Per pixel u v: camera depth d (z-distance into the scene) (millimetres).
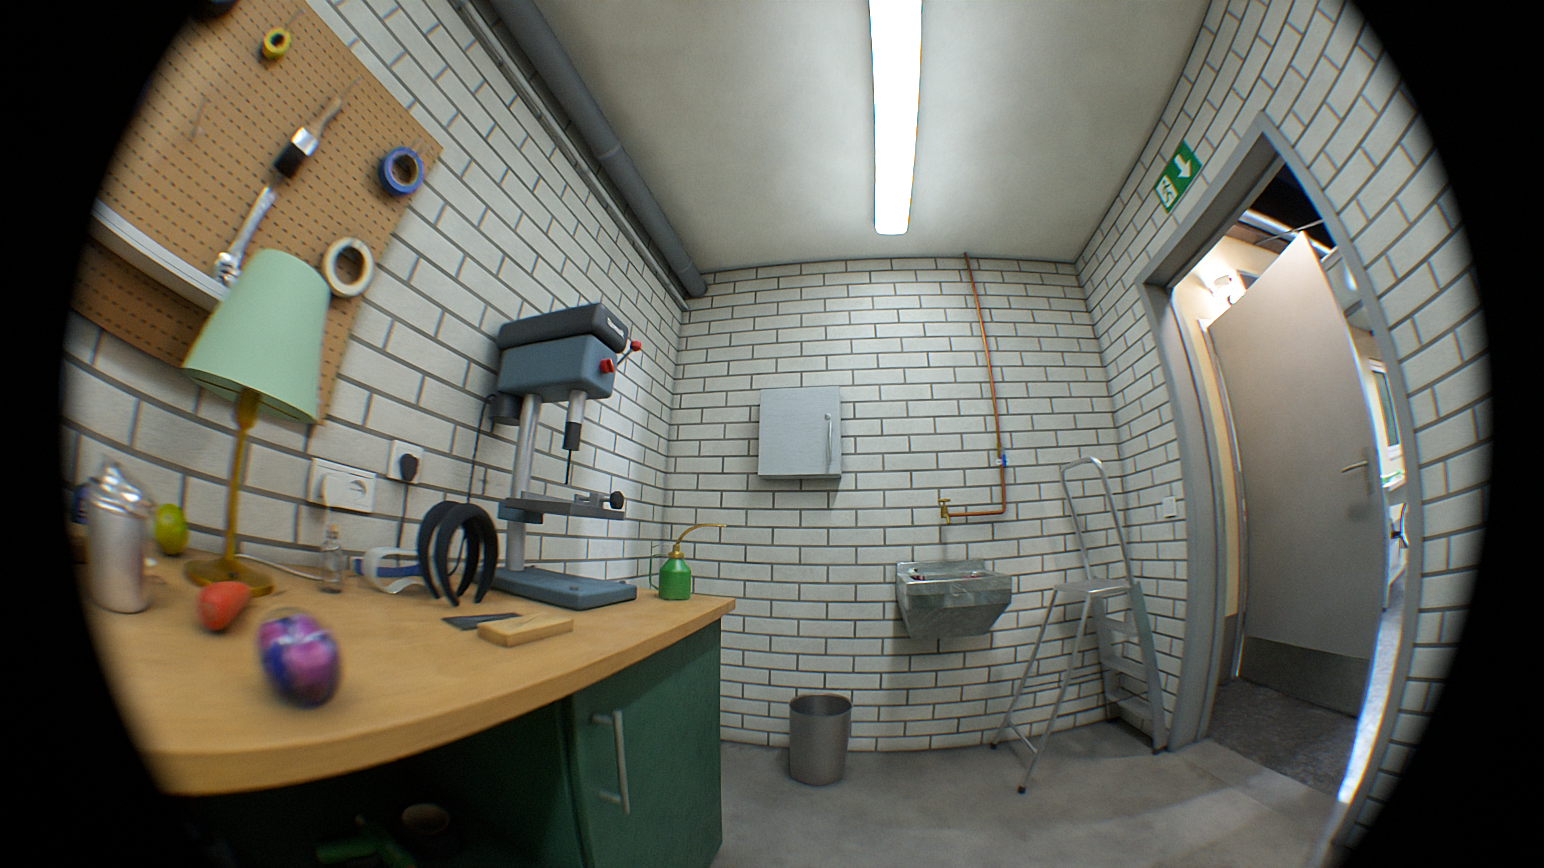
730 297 2186
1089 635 1383
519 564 792
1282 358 886
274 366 217
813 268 2139
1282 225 1210
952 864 640
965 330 1887
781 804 1065
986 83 985
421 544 471
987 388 1792
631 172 1351
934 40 867
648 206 1534
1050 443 1663
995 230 1751
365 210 460
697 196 1676
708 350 2121
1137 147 1006
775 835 879
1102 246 1537
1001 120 1127
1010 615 1505
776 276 2168
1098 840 511
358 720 124
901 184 1466
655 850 449
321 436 438
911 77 972
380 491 573
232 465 186
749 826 925
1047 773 980
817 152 1423
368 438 551
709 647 842
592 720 405
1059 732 1265
